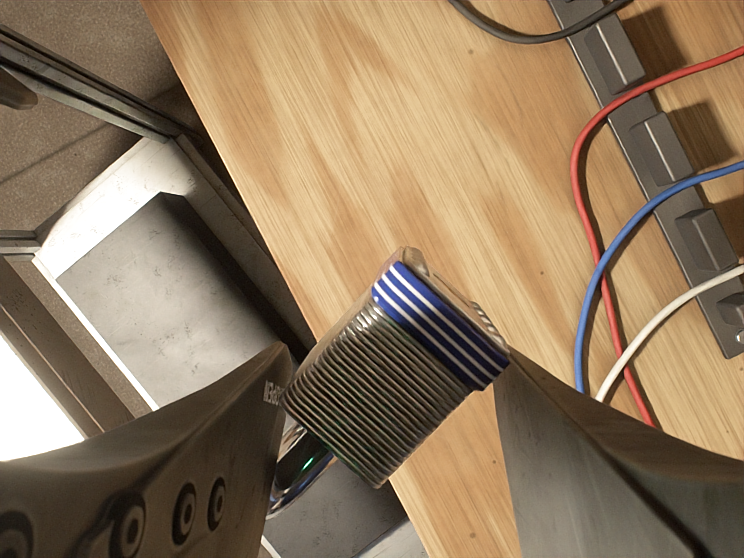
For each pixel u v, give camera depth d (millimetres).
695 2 313
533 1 316
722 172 310
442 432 331
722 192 318
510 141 321
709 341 323
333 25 321
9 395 311
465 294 326
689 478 59
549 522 103
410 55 320
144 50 1224
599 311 324
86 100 805
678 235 316
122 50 1226
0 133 1245
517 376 121
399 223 326
